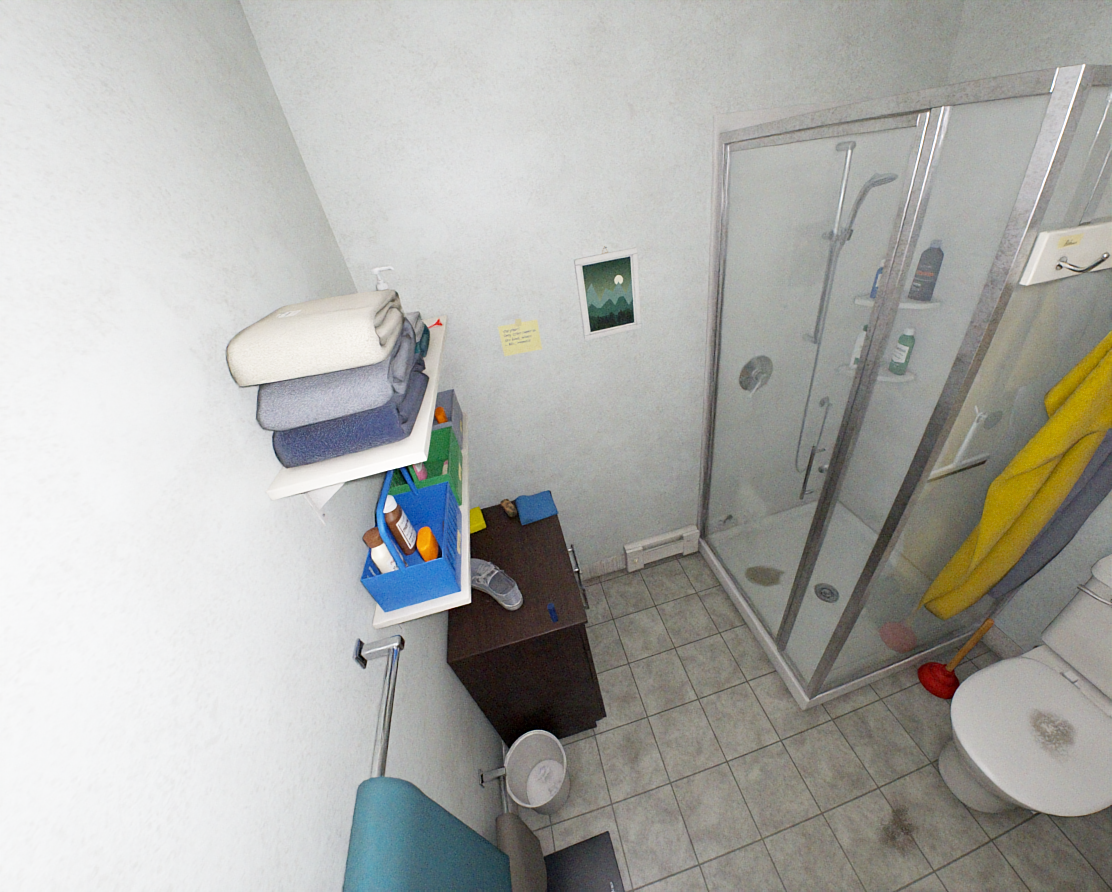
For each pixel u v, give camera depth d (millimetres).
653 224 1265
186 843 319
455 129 1016
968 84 545
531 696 1301
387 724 578
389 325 629
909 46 1134
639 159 1154
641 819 1312
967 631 1534
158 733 327
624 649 1816
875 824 1198
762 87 1119
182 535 407
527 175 1112
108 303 379
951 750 1209
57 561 286
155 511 382
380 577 719
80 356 340
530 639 1108
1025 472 772
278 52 852
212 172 594
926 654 1526
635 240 1280
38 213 321
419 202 1086
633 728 1547
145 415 396
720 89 1100
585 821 1330
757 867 1168
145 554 361
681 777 1392
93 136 390
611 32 976
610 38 983
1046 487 801
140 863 279
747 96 1124
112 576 325
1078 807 850
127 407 377
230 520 479
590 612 1999
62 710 263
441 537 922
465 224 1143
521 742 1373
